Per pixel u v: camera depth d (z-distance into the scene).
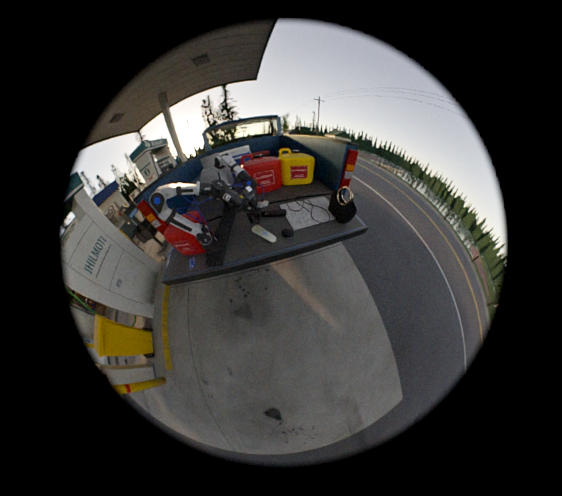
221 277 1.352
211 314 1.041
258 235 0.652
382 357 0.551
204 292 1.210
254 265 0.587
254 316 1.066
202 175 0.698
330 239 0.611
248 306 1.136
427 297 0.774
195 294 1.179
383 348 0.624
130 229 2.026
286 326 0.996
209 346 0.785
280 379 0.607
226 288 1.262
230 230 0.680
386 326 0.791
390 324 0.788
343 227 0.667
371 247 1.528
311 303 1.136
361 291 1.144
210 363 0.644
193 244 0.499
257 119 1.459
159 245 1.594
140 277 0.758
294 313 1.081
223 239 0.600
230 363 0.693
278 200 0.873
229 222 0.703
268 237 0.611
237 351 0.799
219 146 1.617
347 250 1.527
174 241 0.445
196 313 1.020
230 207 0.788
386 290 1.079
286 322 1.023
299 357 0.770
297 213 0.751
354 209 0.548
